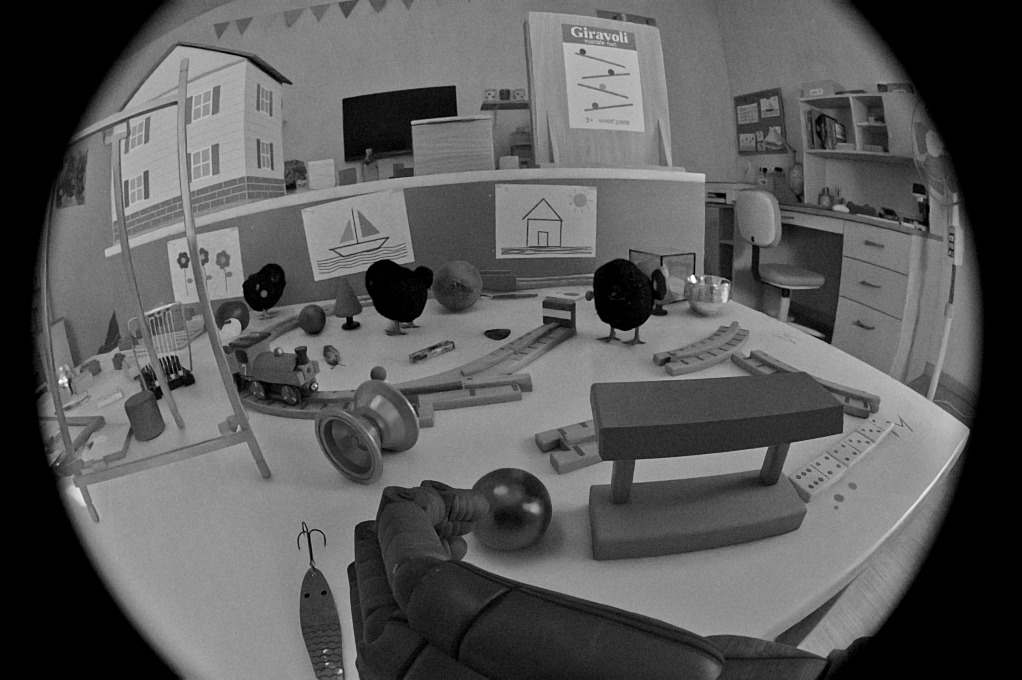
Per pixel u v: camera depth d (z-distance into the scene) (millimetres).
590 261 846
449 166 811
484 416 320
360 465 245
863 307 1302
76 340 1605
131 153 587
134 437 267
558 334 467
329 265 758
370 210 740
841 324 1455
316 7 1909
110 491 185
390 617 61
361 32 2065
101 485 187
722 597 138
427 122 771
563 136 835
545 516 177
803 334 435
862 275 1286
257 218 700
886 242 1108
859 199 1616
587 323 527
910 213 1237
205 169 660
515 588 57
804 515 159
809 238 2090
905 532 547
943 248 1043
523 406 332
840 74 1423
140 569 130
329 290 774
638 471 240
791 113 2001
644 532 171
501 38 2238
